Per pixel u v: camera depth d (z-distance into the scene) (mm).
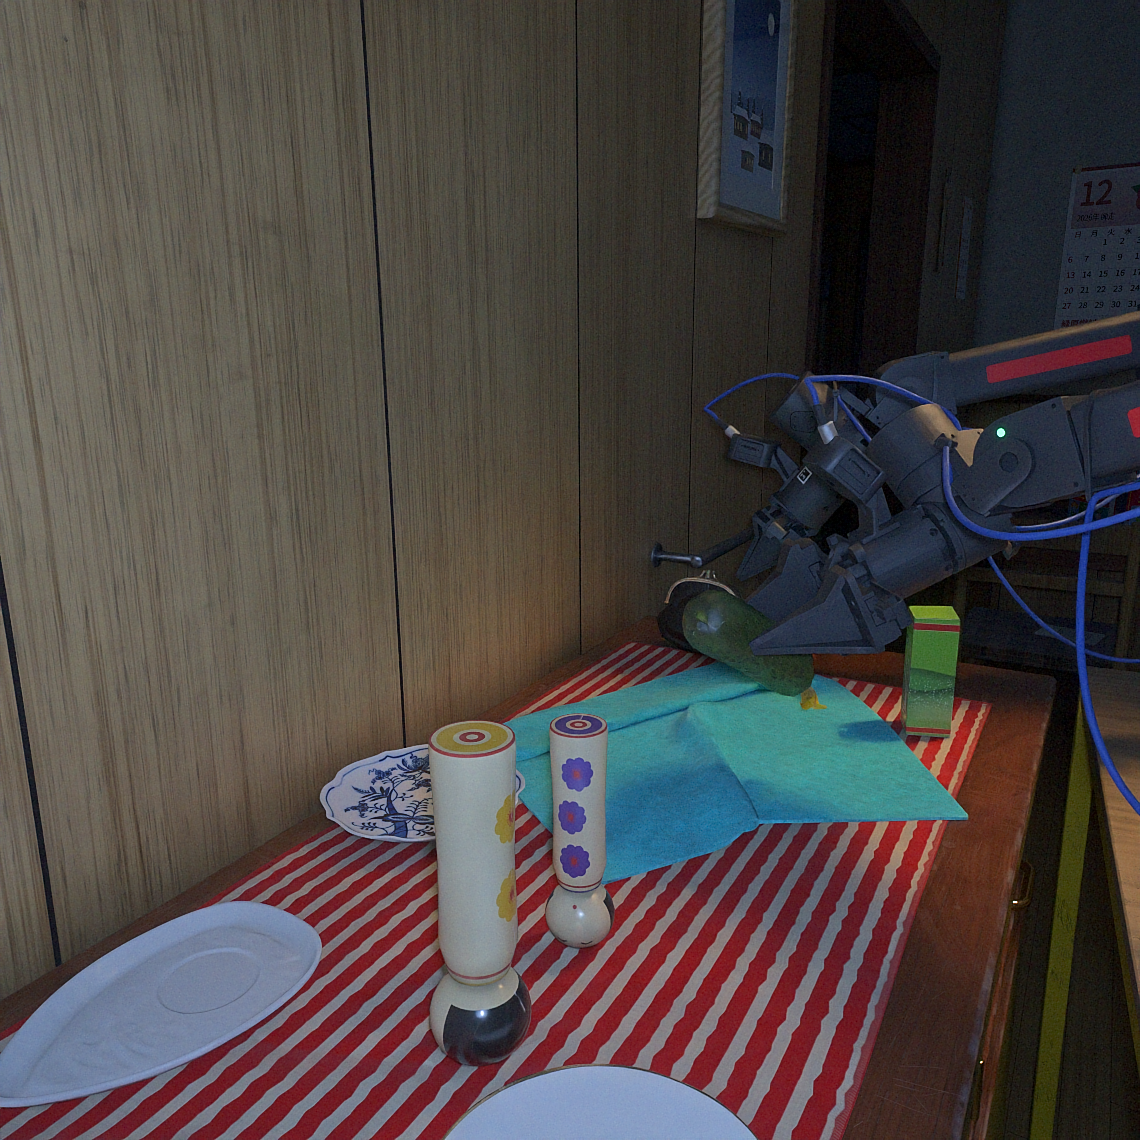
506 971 453
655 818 693
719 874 626
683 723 825
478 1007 446
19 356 509
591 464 1076
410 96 750
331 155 684
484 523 903
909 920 577
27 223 506
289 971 526
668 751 802
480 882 431
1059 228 3357
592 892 543
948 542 665
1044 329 3442
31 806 543
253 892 611
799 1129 428
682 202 1209
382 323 750
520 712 895
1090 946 2086
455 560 869
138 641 590
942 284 2875
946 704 823
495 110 847
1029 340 882
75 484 543
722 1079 456
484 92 831
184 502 608
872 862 639
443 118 787
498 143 856
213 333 613
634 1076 435
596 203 1020
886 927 570
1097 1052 1786
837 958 542
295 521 692
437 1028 452
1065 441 586
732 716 865
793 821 690
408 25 739
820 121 1649
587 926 533
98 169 536
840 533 6351
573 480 1043
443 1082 456
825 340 6788
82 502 548
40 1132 433
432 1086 454
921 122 2437
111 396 557
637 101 1075
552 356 976
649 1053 472
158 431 586
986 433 629
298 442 686
